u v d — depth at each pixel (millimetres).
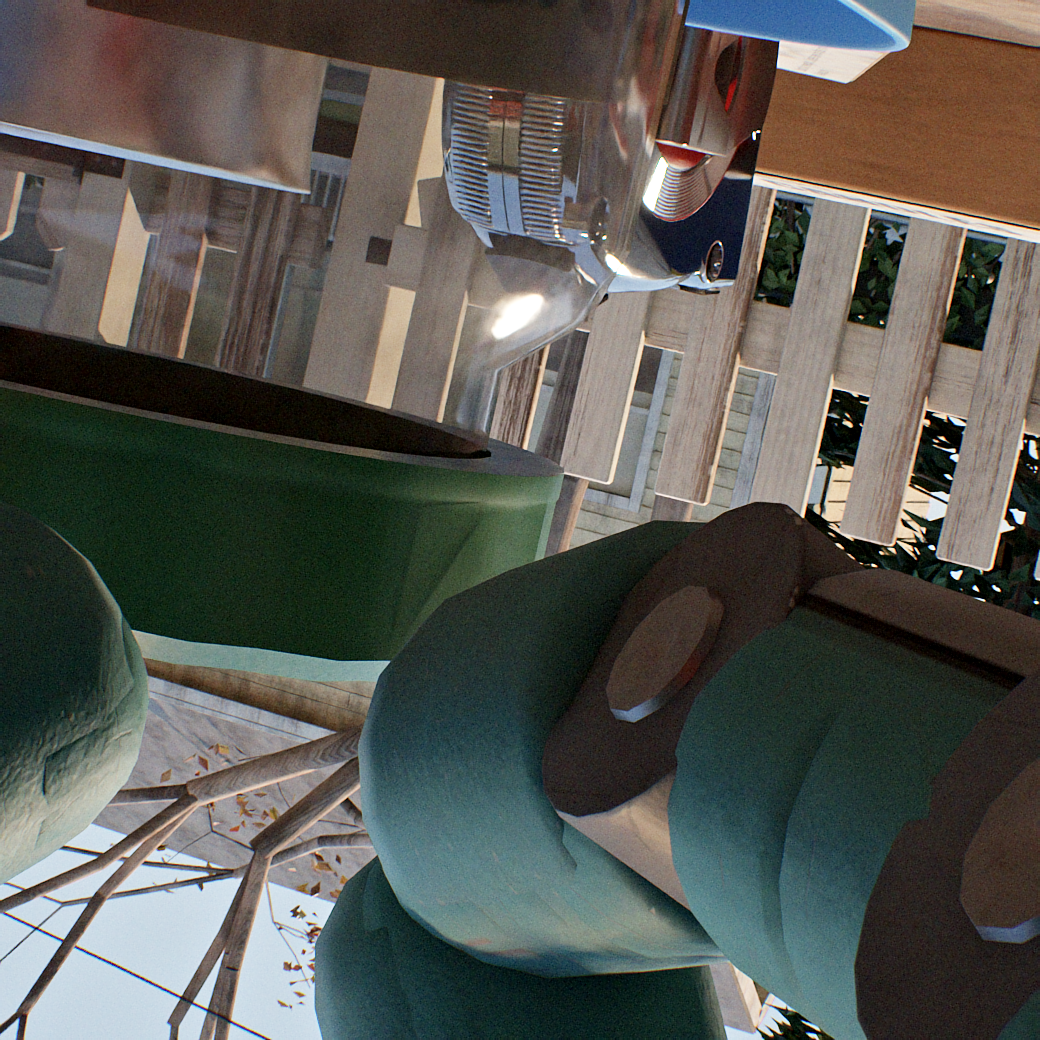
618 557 124
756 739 103
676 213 501
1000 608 101
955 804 89
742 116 508
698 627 113
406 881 132
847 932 93
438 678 129
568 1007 133
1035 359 3300
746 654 109
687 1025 137
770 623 110
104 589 143
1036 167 683
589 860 119
